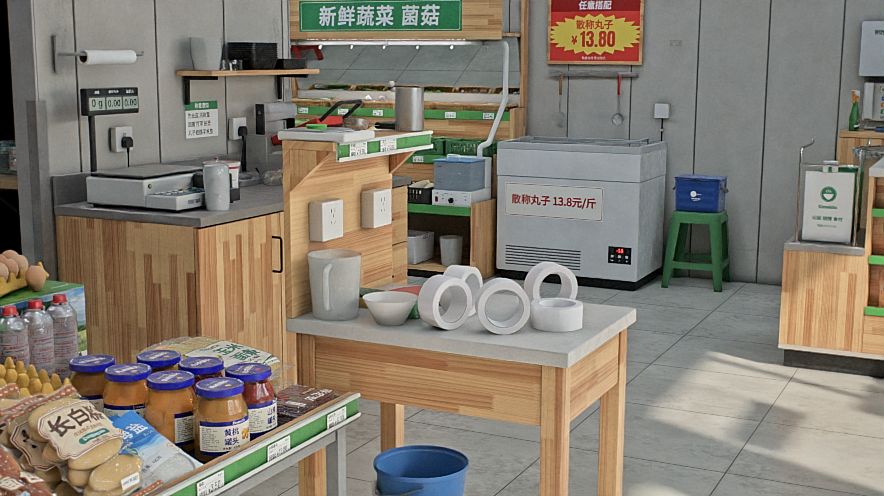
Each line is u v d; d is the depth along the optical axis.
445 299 2.420
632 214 6.547
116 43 4.032
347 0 7.408
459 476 2.602
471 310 2.456
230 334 3.755
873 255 4.858
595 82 7.155
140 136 4.182
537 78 7.321
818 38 6.530
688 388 4.707
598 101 7.164
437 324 2.311
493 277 7.030
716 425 4.238
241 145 4.739
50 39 3.755
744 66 6.736
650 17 6.940
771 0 6.619
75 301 2.597
